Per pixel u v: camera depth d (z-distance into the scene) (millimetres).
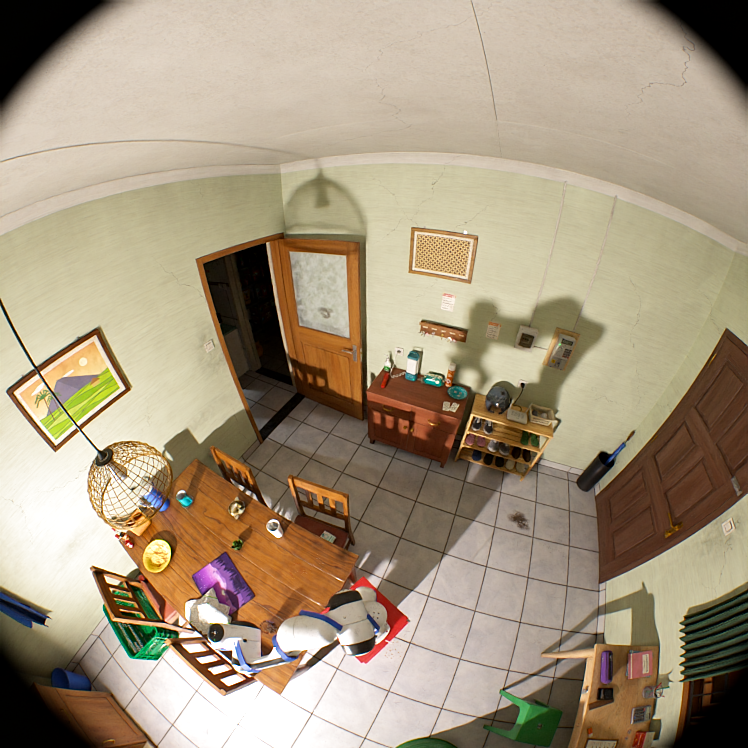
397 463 2780
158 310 1462
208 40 187
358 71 396
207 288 1781
